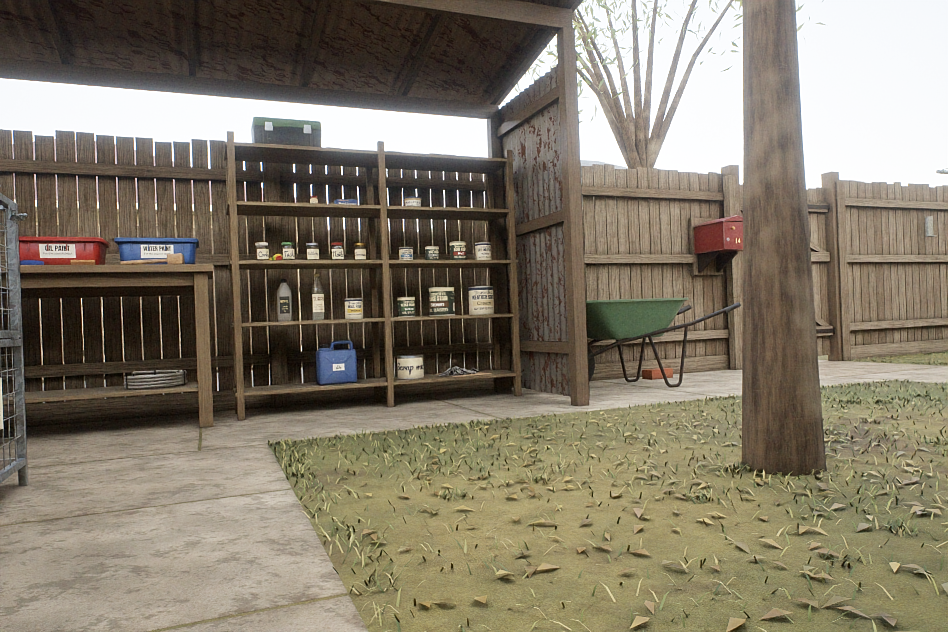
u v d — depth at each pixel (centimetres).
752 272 218.2
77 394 345.0
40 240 344.8
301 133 404.9
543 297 439.5
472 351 497.3
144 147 420.5
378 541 158.6
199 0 362.1
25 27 368.6
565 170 389.9
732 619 110.7
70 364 399.5
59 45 374.5
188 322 428.6
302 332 455.4
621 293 553.2
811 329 213.2
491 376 442.6
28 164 392.9
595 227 545.0
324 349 414.4
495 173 488.4
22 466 231.6
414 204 436.3
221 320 436.1
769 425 211.8
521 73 474.0
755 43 219.9
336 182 461.0
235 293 383.0
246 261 385.6
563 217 403.1
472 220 505.0
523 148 459.9
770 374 212.2
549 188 426.3
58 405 398.8
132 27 378.6
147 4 362.6
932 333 697.9
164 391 354.8
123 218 415.4
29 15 360.2
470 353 501.7
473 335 502.8
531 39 430.1
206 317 362.2
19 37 377.8
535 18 382.3
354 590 129.8
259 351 444.7
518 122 455.4
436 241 492.8
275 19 385.0
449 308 442.3
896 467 212.4
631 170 558.8
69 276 339.9
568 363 411.8
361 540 160.5
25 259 344.2
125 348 414.8
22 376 236.1
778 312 212.2
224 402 433.8
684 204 579.0
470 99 502.4
